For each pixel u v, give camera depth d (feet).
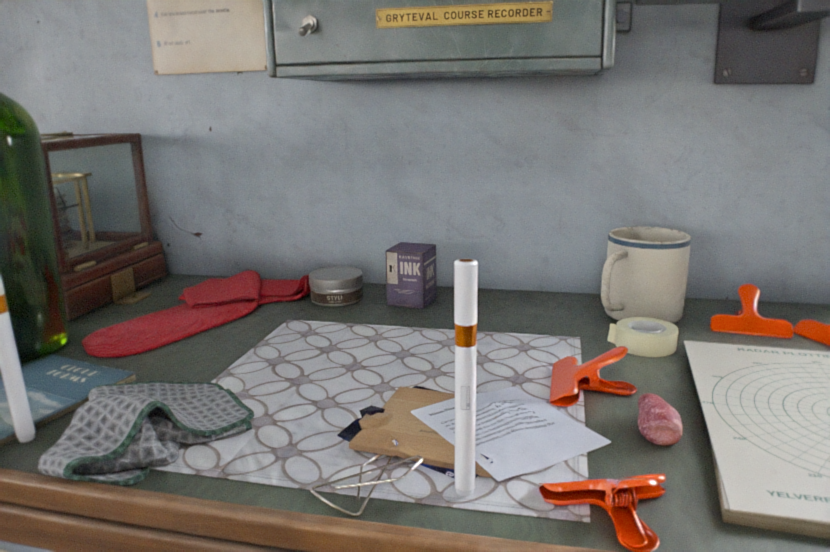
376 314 2.295
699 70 2.210
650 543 1.084
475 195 2.502
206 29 2.546
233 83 2.593
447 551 1.021
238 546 1.112
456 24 1.878
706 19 2.162
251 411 1.525
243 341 2.056
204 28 2.547
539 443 1.403
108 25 2.643
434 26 1.896
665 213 2.364
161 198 2.807
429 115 2.457
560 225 2.461
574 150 2.375
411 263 2.309
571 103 2.333
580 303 2.377
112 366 1.870
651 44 2.221
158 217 2.836
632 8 2.204
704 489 1.235
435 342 2.016
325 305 2.388
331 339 2.055
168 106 2.682
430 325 2.175
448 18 1.878
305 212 2.676
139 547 1.159
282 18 1.988
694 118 2.255
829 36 2.092
